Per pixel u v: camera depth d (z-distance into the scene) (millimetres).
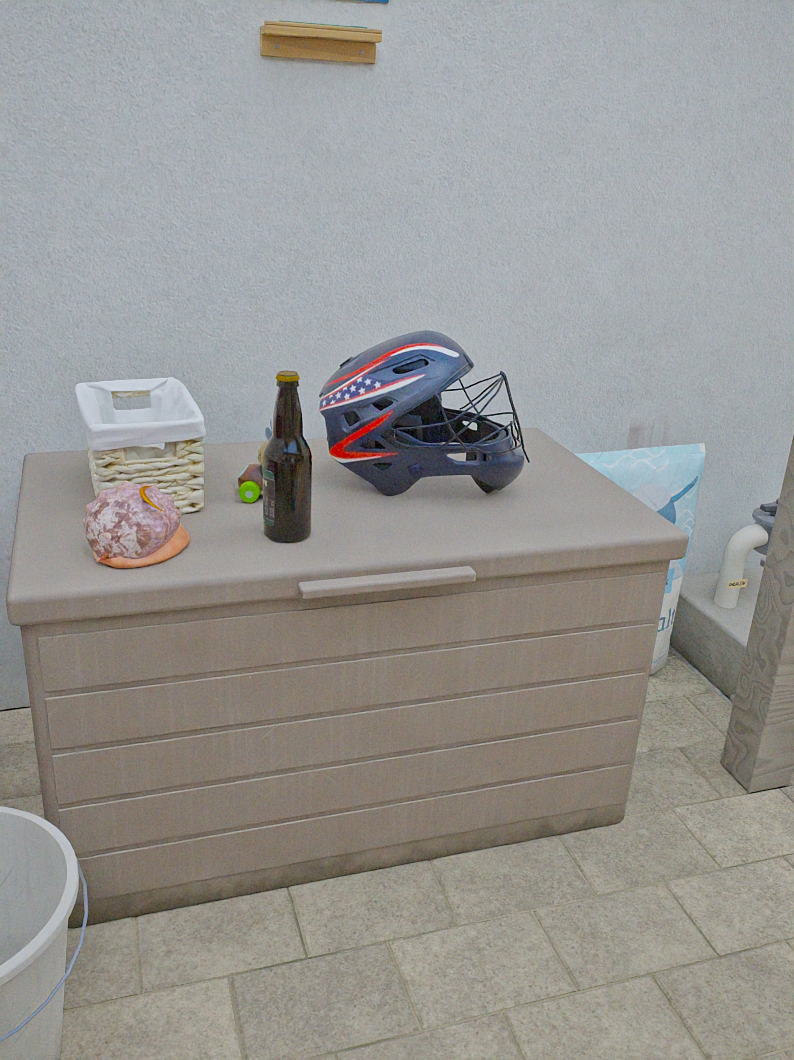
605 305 1886
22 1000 997
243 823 1371
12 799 1604
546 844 1567
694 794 1705
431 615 1327
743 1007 1294
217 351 1689
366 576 1251
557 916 1427
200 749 1299
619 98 1729
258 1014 1247
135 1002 1254
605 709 1499
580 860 1537
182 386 1461
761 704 1660
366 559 1264
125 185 1538
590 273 1849
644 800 1683
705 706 1967
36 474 1488
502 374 1428
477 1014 1266
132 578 1180
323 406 1434
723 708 1964
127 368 1653
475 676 1394
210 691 1267
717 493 2160
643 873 1518
